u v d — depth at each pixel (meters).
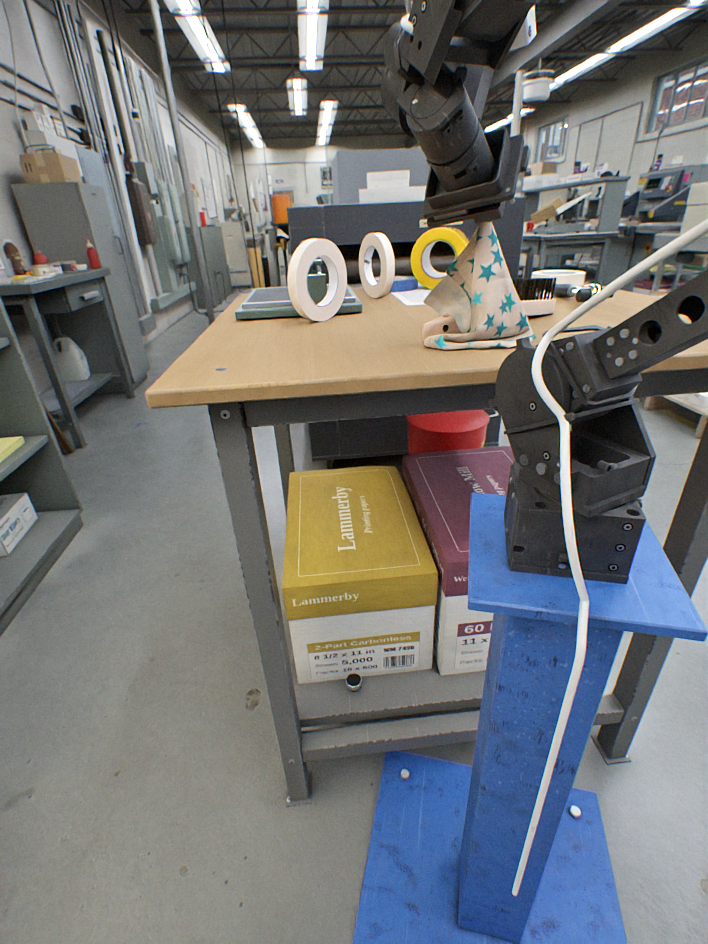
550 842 0.587
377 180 1.965
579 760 0.499
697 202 3.568
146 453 2.513
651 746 1.029
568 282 1.018
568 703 0.359
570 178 4.526
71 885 0.851
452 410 0.578
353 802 0.954
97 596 1.531
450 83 0.412
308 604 0.875
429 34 0.374
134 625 1.411
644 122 7.389
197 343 0.675
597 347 0.335
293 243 1.663
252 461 0.592
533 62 5.587
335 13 4.683
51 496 1.823
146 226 4.825
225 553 1.707
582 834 0.878
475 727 0.911
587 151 8.916
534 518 0.379
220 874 0.857
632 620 0.353
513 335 0.618
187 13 4.534
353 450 2.082
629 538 0.368
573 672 0.344
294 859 0.872
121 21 5.056
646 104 7.313
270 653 0.743
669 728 1.063
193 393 0.484
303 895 0.825
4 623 1.414
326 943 0.768
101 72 4.418
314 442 2.044
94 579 1.608
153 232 4.992
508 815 0.580
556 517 0.374
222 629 1.382
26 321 2.948
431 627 0.938
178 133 2.999
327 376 0.500
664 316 0.288
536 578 0.398
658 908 0.790
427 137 0.432
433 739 0.910
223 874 0.856
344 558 0.917
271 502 2.010
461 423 1.643
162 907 0.818
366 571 0.878
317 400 0.554
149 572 1.629
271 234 2.652
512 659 0.451
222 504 2.013
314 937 0.776
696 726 1.064
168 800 0.972
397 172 1.942
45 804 0.975
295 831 0.913
